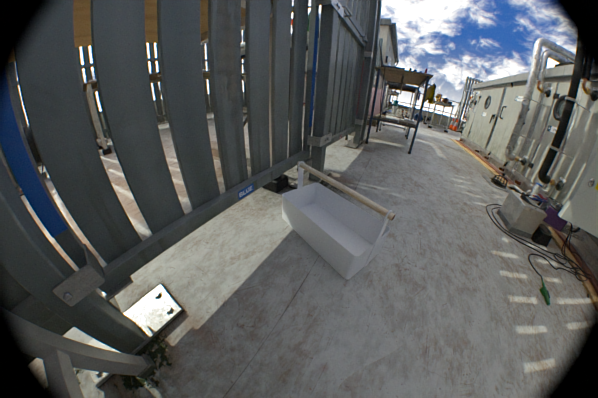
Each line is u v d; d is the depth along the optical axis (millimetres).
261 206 747
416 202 829
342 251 441
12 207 65
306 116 759
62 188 155
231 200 495
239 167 523
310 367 275
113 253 251
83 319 143
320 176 552
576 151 452
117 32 149
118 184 844
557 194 618
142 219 610
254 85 461
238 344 305
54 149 133
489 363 208
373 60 1396
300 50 576
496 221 691
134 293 352
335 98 1028
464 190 990
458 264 486
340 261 460
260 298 407
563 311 210
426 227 661
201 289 407
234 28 328
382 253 547
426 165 1353
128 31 163
